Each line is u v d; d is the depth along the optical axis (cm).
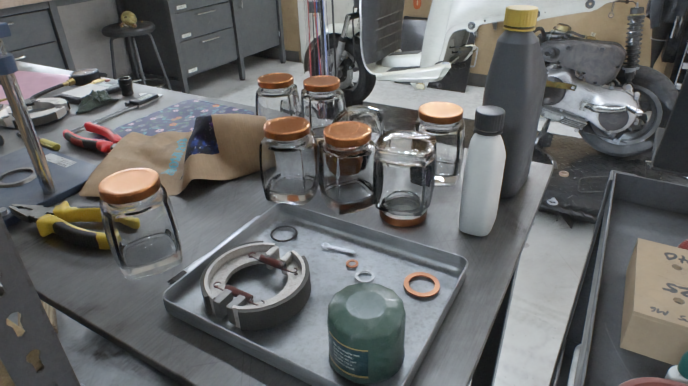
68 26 318.7
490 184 52.3
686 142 25.7
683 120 24.9
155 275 51.7
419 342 42.3
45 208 60.6
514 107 57.0
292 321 45.0
